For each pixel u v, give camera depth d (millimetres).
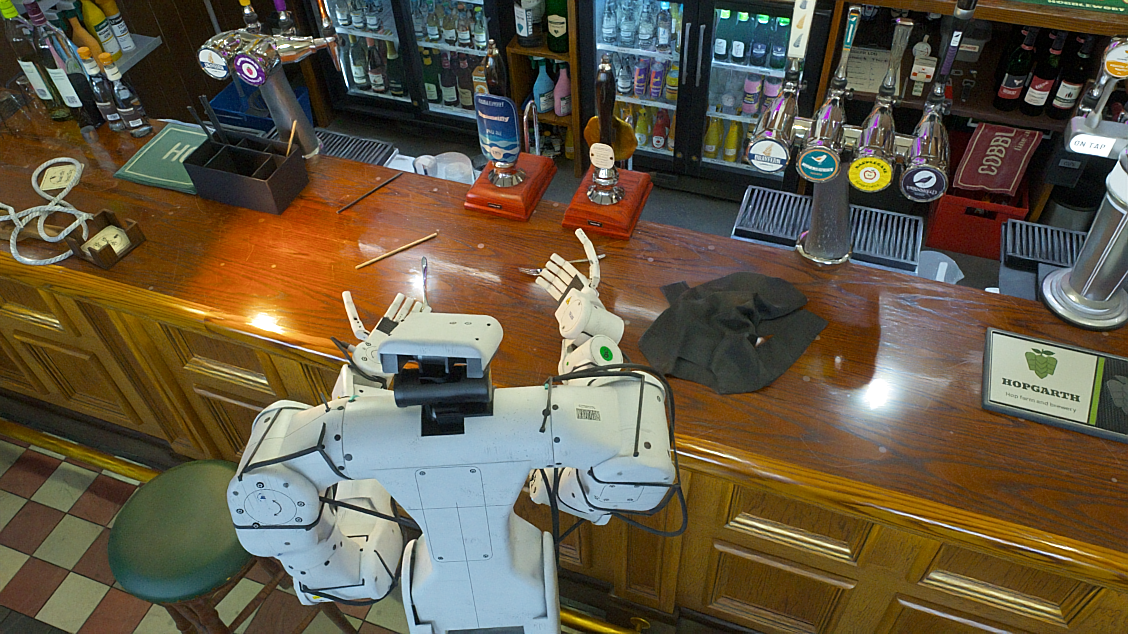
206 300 1863
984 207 3154
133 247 1980
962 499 1471
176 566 1732
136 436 2716
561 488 1234
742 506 1826
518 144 1921
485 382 981
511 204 1984
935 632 1932
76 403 2678
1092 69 2776
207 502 1829
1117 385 1607
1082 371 1633
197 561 1738
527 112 2056
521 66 3545
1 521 2677
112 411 2639
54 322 2325
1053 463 1513
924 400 1615
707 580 2075
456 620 1248
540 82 3510
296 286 1883
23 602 2492
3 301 2364
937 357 1684
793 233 2012
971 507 1460
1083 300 1718
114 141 2281
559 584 2391
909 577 1762
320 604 2170
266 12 4070
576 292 1601
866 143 1615
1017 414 1577
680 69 3182
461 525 1098
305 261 1937
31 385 2722
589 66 3310
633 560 2104
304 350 1770
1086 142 1608
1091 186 3152
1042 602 1694
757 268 1870
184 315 1845
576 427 1015
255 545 1062
